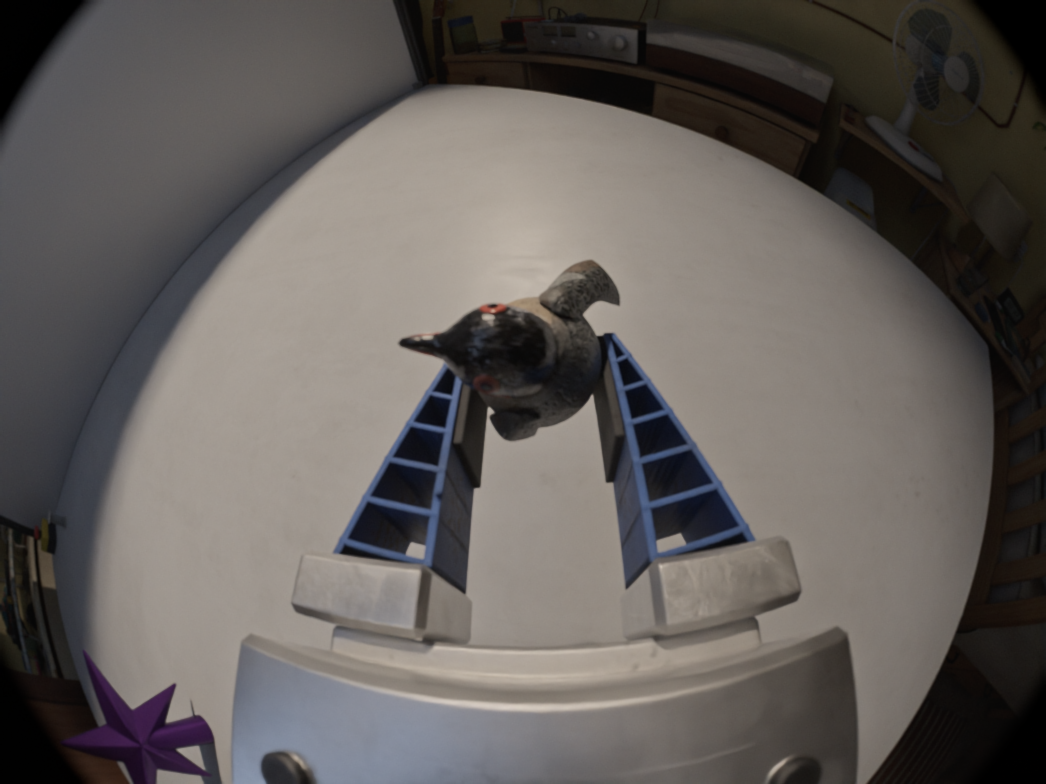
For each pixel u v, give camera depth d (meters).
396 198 0.386
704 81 0.534
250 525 0.228
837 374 0.225
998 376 0.361
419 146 0.452
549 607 0.189
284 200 0.462
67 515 0.255
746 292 0.268
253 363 0.303
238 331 0.330
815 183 0.754
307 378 0.282
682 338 0.255
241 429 0.270
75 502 0.265
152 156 0.280
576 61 0.639
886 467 0.185
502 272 0.303
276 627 0.190
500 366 0.050
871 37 0.232
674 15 0.586
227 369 0.307
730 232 0.301
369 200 0.397
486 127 0.452
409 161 0.431
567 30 0.587
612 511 0.210
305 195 0.450
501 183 0.368
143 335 0.399
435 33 0.944
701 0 0.487
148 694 0.131
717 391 0.234
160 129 0.259
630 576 0.062
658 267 0.287
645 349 0.255
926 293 0.245
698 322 0.260
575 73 0.868
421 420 0.076
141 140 0.236
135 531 0.232
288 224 0.416
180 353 0.342
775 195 0.326
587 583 0.193
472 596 0.196
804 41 0.403
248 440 0.264
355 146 0.508
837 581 0.161
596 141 0.397
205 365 0.318
